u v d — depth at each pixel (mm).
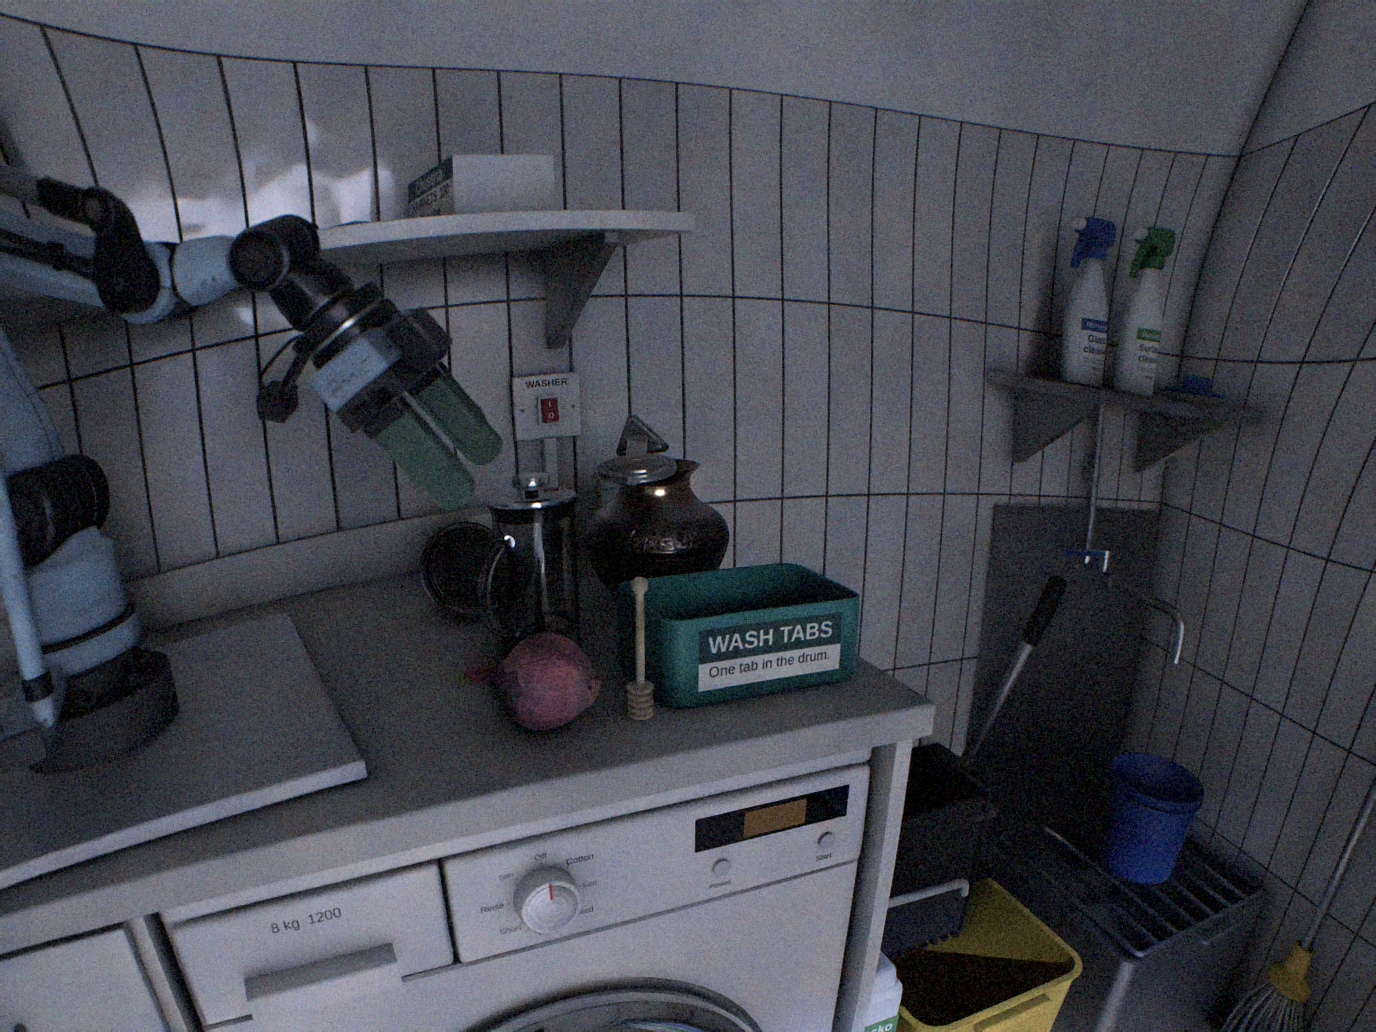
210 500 955
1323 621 1221
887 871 832
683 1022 810
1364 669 1174
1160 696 1648
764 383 1122
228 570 997
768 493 1217
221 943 641
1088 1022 1434
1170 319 1266
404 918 690
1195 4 1009
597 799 645
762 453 1180
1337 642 1207
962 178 1020
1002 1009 1181
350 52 729
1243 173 1147
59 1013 572
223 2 681
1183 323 1279
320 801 613
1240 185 1153
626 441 827
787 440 1181
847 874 848
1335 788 1276
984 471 1316
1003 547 1403
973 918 1481
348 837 588
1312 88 1071
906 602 1400
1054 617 1528
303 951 671
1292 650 1296
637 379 1064
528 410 1030
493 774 633
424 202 761
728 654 693
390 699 753
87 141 693
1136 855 1453
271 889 637
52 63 663
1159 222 1157
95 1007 582
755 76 869
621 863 738
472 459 605
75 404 818
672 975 831
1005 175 1036
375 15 721
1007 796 1727
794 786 763
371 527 1039
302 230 451
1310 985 1341
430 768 645
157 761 650
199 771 630
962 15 908
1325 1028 1373
